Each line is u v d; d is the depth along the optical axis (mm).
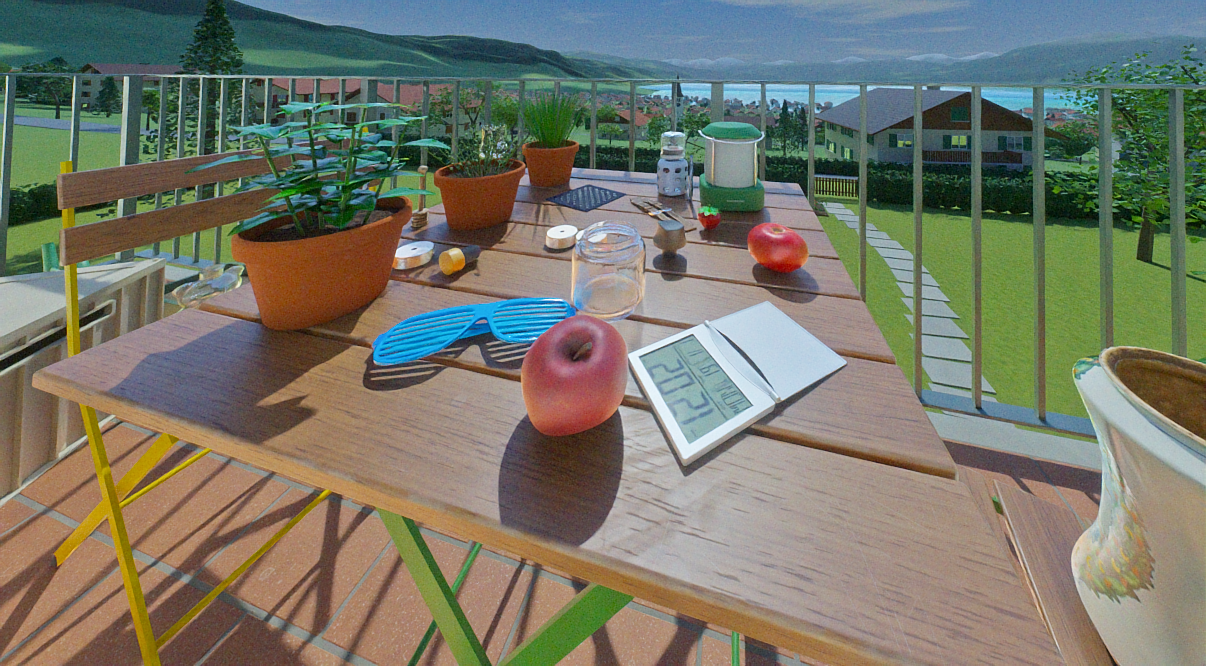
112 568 512
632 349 264
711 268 378
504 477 179
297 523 566
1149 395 281
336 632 456
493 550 536
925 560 149
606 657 438
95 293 706
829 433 202
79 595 486
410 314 300
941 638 128
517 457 188
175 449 676
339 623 463
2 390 592
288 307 276
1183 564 214
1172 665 213
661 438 199
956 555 151
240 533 554
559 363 200
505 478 178
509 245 425
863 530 159
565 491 173
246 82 1204
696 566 147
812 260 397
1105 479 260
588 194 611
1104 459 258
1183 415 271
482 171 529
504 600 485
